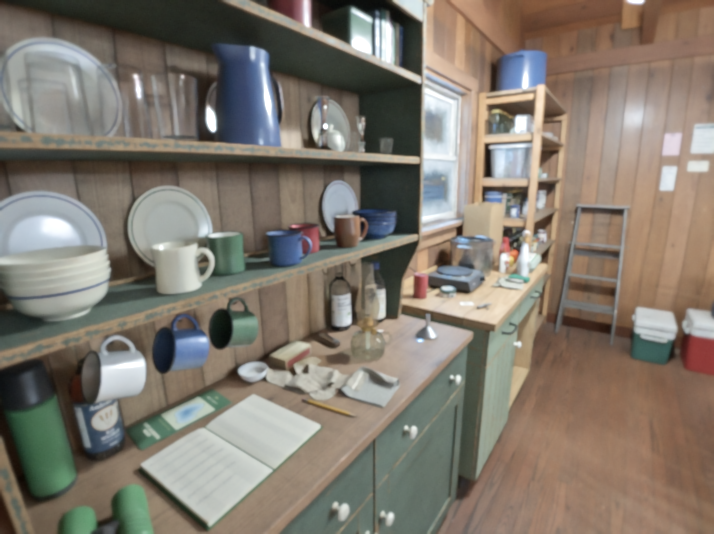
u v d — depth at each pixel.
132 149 0.538
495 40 2.506
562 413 2.184
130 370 0.619
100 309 0.600
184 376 0.945
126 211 0.782
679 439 1.908
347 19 1.004
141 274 0.825
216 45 0.717
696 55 2.519
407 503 1.103
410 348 1.217
